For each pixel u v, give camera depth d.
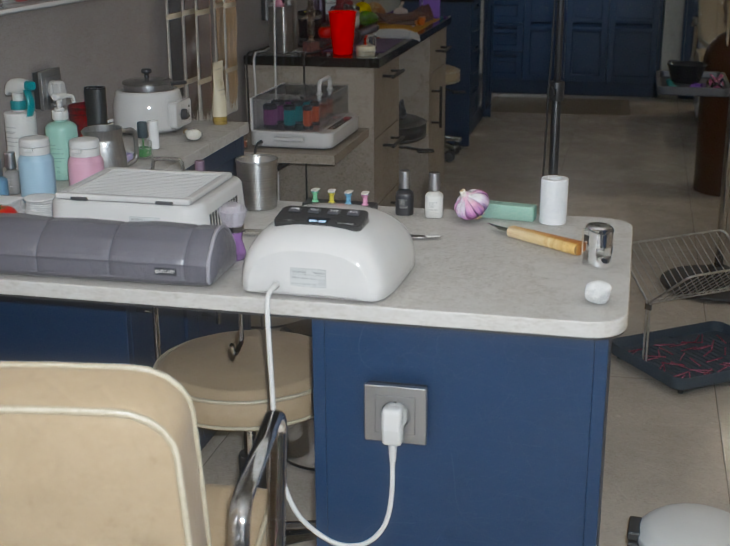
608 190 5.304
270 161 1.971
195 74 3.244
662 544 1.889
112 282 1.621
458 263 1.697
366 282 1.519
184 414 1.121
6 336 2.289
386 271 1.539
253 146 3.319
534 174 5.624
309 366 2.069
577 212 4.933
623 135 6.543
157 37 3.075
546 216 1.889
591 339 1.468
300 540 2.252
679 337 3.457
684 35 7.547
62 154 2.201
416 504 1.633
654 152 6.097
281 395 1.980
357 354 1.583
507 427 1.565
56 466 1.086
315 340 1.591
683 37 7.552
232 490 1.639
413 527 1.645
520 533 1.609
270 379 1.540
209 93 3.244
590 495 1.567
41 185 2.037
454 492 1.613
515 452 1.574
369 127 3.694
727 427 2.914
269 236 1.553
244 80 3.776
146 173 1.929
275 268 1.548
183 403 1.127
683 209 4.970
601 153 6.081
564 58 7.908
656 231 4.643
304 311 1.543
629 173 5.632
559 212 1.883
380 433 1.586
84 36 2.671
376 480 1.636
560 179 1.877
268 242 1.548
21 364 1.118
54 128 2.187
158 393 1.100
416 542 1.652
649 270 4.154
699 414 2.989
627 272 1.651
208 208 1.774
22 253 1.635
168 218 1.752
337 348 1.587
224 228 1.703
